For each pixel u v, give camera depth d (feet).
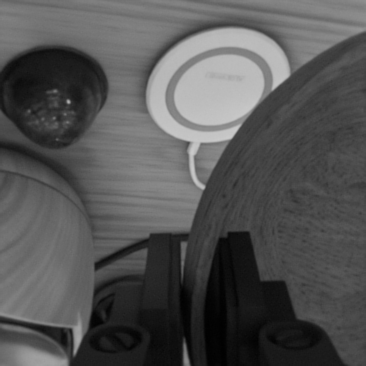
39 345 1.433
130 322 0.471
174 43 1.477
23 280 1.370
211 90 1.551
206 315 0.547
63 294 1.435
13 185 1.464
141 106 1.586
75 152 1.651
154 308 0.432
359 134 0.629
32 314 1.363
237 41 1.467
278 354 0.396
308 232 0.648
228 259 0.507
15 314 1.340
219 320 0.576
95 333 0.425
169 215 1.883
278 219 0.635
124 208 1.828
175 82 1.512
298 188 0.632
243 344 0.439
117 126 1.616
